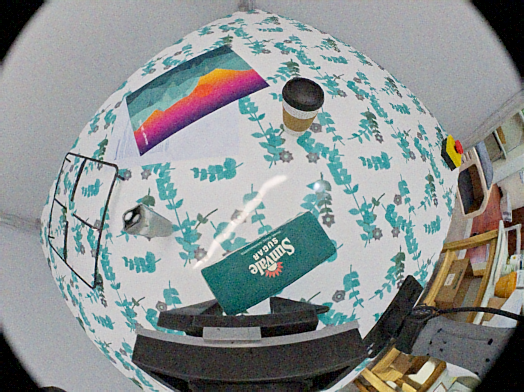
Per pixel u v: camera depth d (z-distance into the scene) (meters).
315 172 0.369
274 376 0.054
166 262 0.332
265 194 0.359
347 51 0.461
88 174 0.370
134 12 0.239
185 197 0.358
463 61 0.141
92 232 0.339
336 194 0.360
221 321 0.077
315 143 0.382
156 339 0.066
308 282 0.326
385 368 0.638
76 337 0.213
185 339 0.070
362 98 0.413
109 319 0.294
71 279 0.307
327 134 0.387
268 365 0.059
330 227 0.347
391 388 0.365
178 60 0.444
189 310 0.097
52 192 0.360
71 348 0.156
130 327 0.295
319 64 0.437
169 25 0.389
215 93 0.407
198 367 0.056
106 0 0.119
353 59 0.452
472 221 1.054
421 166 0.376
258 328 0.074
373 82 0.431
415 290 0.299
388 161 0.376
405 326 0.201
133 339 0.287
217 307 0.145
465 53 0.113
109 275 0.320
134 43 0.349
